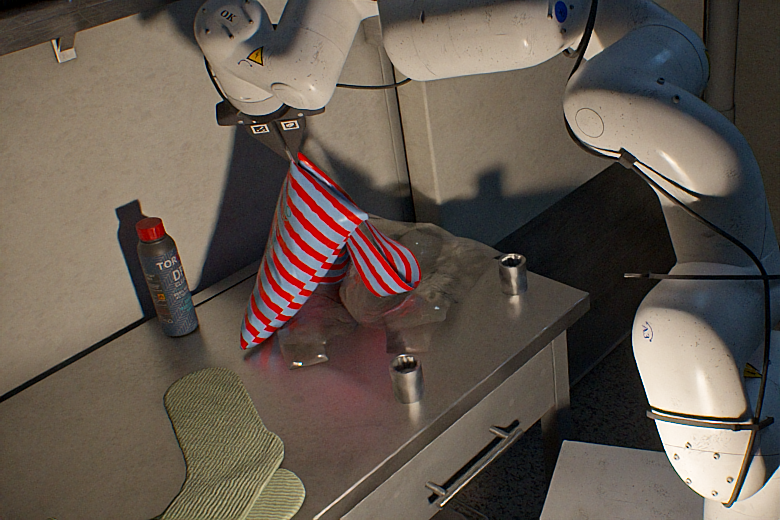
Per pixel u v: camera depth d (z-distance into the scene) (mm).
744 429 720
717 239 745
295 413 1150
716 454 742
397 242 1297
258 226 1490
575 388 2304
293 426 1129
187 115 1332
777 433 758
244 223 1466
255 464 1067
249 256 1493
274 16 1400
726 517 877
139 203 1312
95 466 1094
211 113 1362
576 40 823
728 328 708
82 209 1247
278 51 900
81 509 1036
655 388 756
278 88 910
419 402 1150
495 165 1786
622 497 1095
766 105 2494
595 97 711
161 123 1303
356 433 1110
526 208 1909
